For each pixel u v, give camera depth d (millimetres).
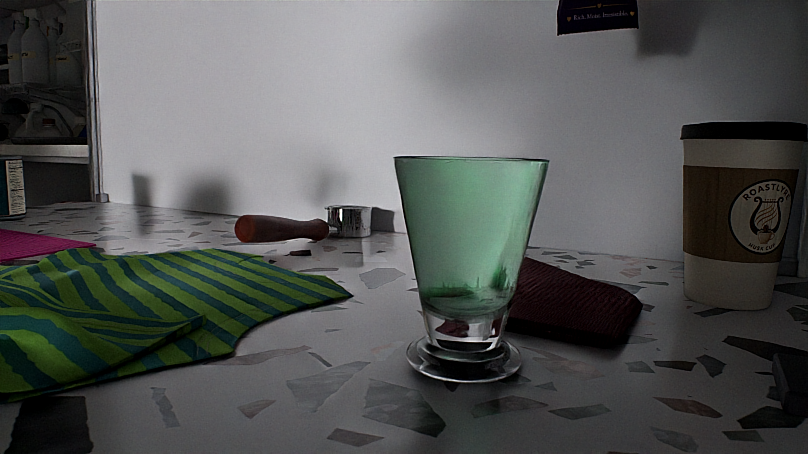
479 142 712
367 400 262
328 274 522
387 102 774
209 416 242
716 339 353
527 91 673
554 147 665
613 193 636
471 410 254
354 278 508
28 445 212
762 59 546
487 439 228
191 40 959
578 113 646
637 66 607
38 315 303
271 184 901
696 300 441
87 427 228
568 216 666
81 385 265
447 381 286
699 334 363
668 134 599
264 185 909
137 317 365
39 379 261
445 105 730
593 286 456
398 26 751
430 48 731
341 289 460
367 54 781
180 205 1023
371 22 772
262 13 870
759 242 406
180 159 1008
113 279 463
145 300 413
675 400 265
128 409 246
